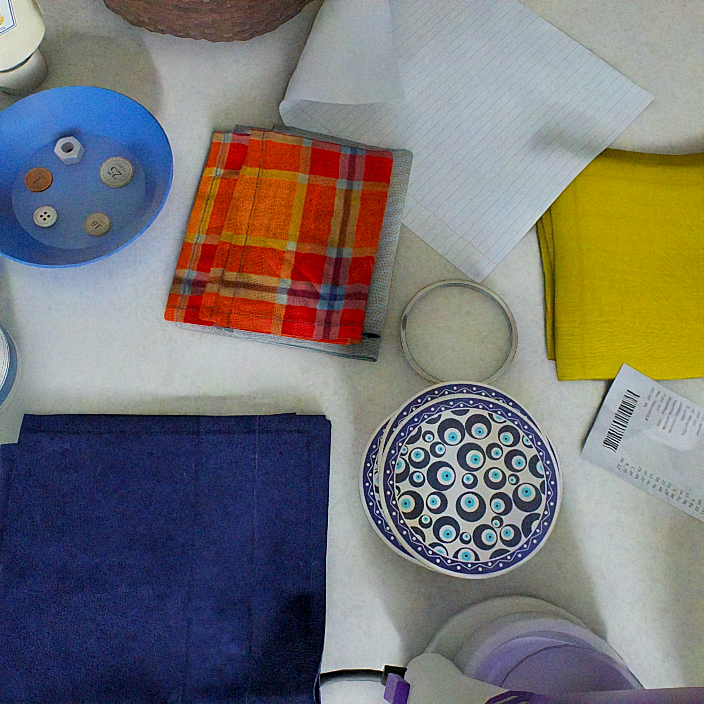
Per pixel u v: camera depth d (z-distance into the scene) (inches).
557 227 18.61
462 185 19.23
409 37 20.77
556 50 20.74
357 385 17.40
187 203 18.89
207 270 17.98
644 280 18.26
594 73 20.49
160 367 17.43
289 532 15.97
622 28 21.09
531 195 19.02
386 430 15.35
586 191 18.98
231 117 19.78
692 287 18.17
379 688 15.25
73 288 18.04
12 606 15.27
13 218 18.34
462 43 20.75
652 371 17.52
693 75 20.60
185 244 18.30
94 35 20.56
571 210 18.78
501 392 15.67
